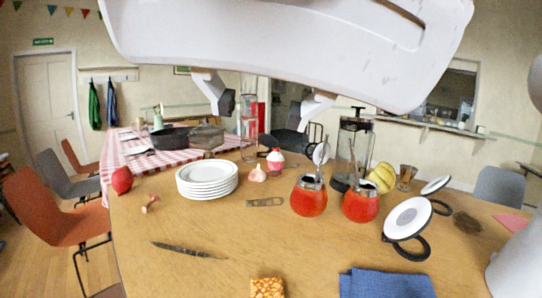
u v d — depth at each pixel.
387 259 0.215
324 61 0.072
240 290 0.182
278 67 0.078
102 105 1.941
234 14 0.058
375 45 0.059
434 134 1.817
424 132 1.750
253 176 0.489
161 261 0.207
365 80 0.075
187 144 0.809
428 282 0.147
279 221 0.330
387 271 0.193
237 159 0.695
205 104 3.540
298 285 0.191
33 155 1.168
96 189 0.818
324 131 3.018
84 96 1.670
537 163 0.685
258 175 0.486
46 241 0.308
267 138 0.744
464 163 1.560
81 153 1.828
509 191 0.409
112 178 0.346
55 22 0.947
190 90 3.190
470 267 0.145
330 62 0.071
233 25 0.063
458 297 0.112
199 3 0.054
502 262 0.097
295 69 0.078
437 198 0.369
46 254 0.533
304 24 0.059
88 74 1.620
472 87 3.056
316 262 0.229
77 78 1.508
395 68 0.065
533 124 0.729
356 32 0.057
